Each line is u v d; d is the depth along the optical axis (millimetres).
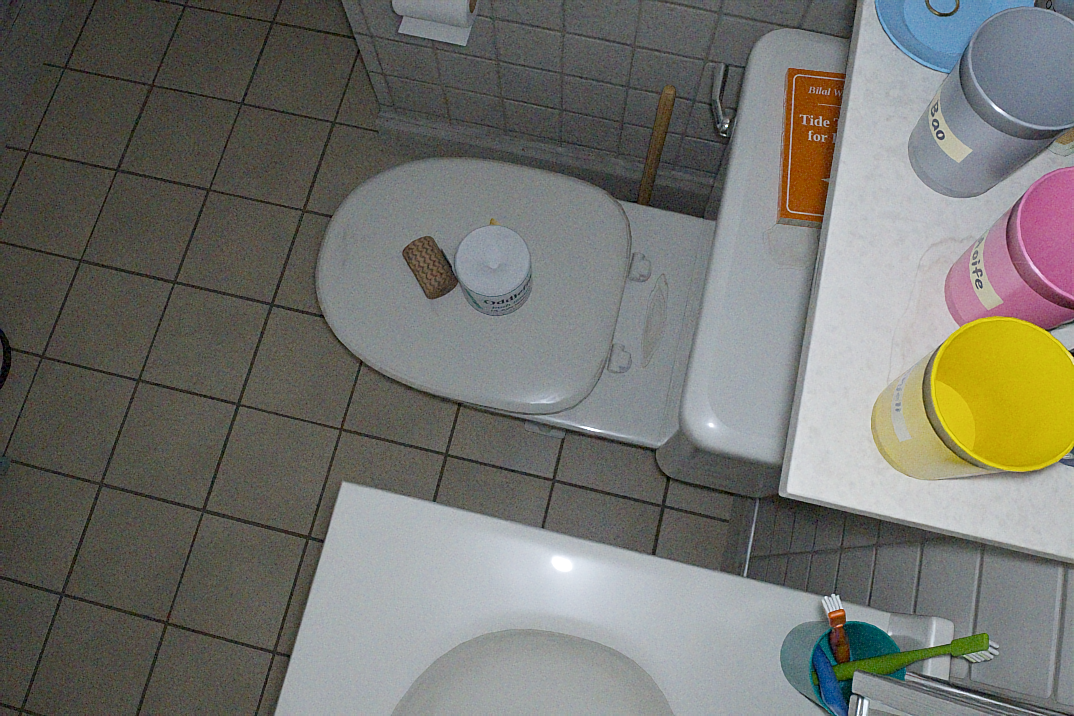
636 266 1222
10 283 1670
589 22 1194
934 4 497
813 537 1043
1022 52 425
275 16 1826
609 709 818
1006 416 404
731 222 841
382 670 700
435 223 1222
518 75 1367
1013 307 397
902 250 462
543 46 1275
